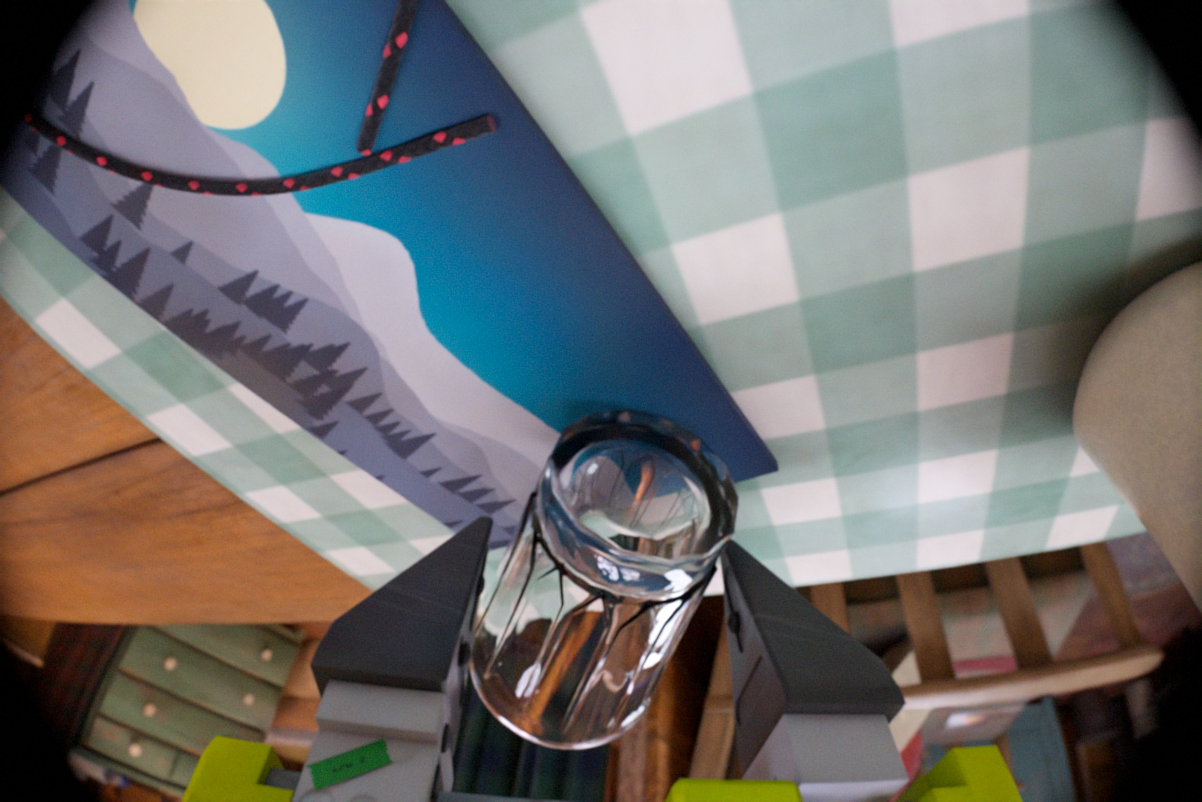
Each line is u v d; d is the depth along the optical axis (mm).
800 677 112
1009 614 898
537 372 153
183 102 104
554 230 121
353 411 172
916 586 998
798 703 107
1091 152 99
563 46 97
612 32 95
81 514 267
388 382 161
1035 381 144
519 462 184
